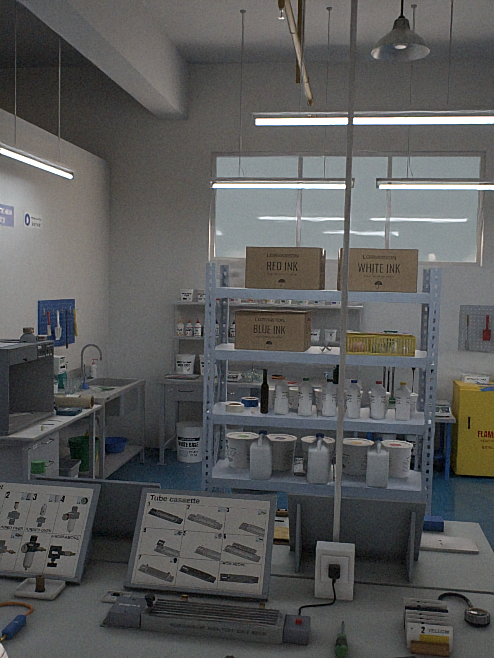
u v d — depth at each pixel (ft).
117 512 8.496
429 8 18.864
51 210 20.262
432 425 13.717
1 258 17.491
